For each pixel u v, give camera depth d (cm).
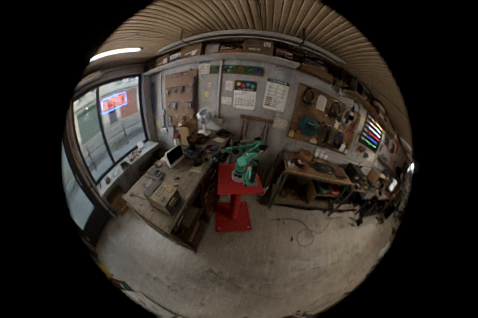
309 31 30.5
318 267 72.0
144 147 168.1
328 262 72.4
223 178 102.6
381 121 60.0
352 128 107.8
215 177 128.9
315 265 76.9
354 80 56.7
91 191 46.7
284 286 60.7
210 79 128.8
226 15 32.3
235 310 32.2
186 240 77.4
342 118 105.1
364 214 113.3
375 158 107.4
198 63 115.5
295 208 169.9
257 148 87.1
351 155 131.5
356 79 52.3
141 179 72.8
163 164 93.7
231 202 125.0
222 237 124.7
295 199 164.3
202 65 117.3
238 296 53.4
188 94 144.3
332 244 98.1
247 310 32.1
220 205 166.8
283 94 121.3
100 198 67.5
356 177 108.5
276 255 103.8
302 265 83.5
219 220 144.9
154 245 88.9
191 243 102.4
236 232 133.2
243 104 141.3
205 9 20.7
